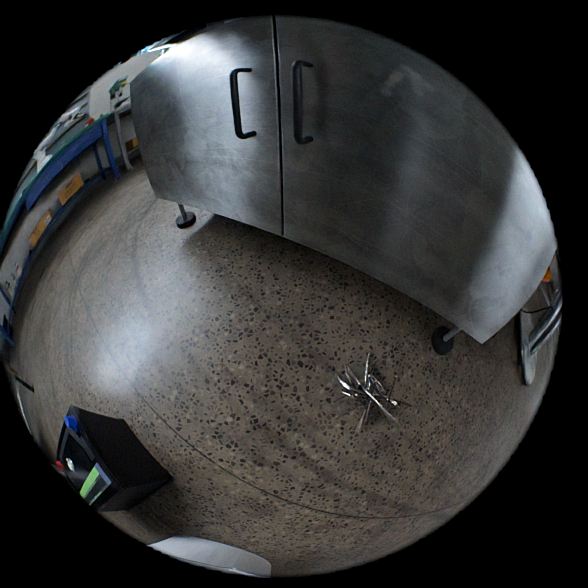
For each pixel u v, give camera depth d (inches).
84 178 43.85
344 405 13.37
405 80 2.32
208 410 13.39
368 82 3.57
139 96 6.83
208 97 7.14
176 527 5.18
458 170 4.44
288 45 2.64
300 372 14.96
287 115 7.08
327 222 11.53
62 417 9.14
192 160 12.63
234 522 7.27
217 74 5.28
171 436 11.89
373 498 8.07
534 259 2.48
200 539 4.47
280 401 13.83
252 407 13.61
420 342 15.45
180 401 13.64
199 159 12.26
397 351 15.27
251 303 18.23
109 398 12.87
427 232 7.97
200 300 18.55
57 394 10.89
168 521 5.56
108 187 44.46
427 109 3.09
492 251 5.43
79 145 19.59
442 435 10.11
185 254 21.83
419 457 9.54
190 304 18.35
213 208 16.24
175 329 17.03
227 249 21.83
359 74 3.35
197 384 14.49
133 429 11.63
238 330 16.93
